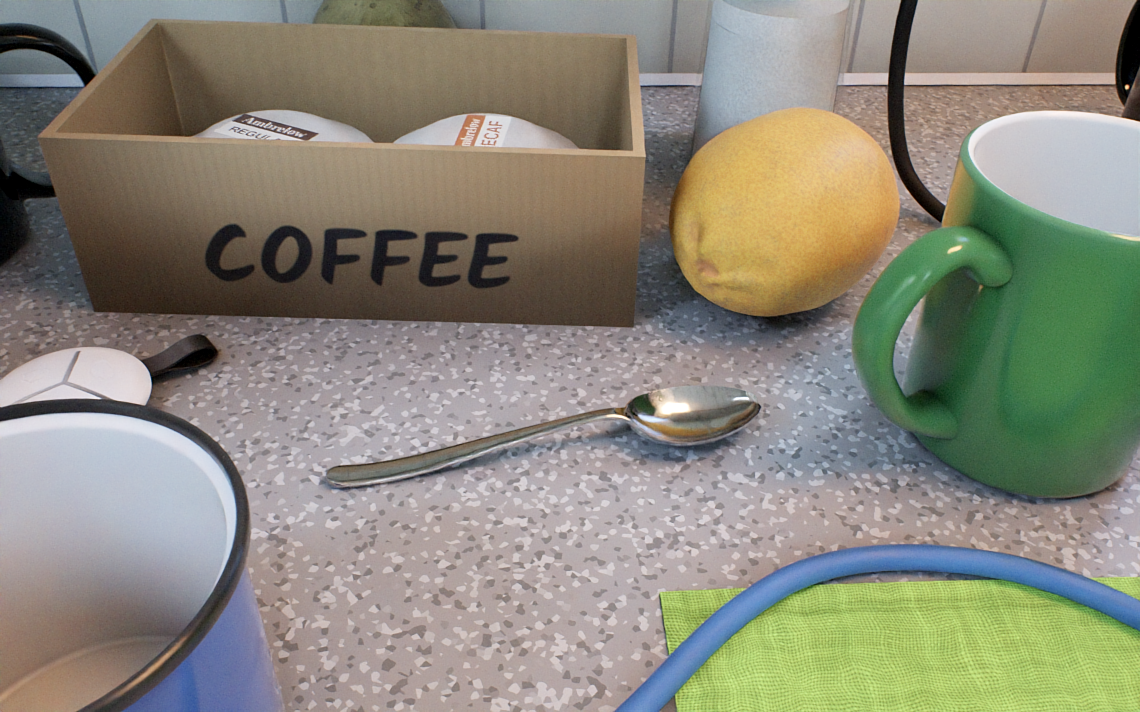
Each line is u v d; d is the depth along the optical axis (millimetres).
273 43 428
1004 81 578
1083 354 283
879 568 293
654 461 330
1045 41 568
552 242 364
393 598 284
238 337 373
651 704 252
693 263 366
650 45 550
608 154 344
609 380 361
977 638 278
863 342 287
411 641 273
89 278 373
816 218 349
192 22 424
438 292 377
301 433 335
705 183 360
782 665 270
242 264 370
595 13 537
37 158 474
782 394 359
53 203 443
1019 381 296
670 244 434
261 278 373
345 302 380
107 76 379
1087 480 315
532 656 270
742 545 303
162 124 430
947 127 533
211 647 189
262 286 375
